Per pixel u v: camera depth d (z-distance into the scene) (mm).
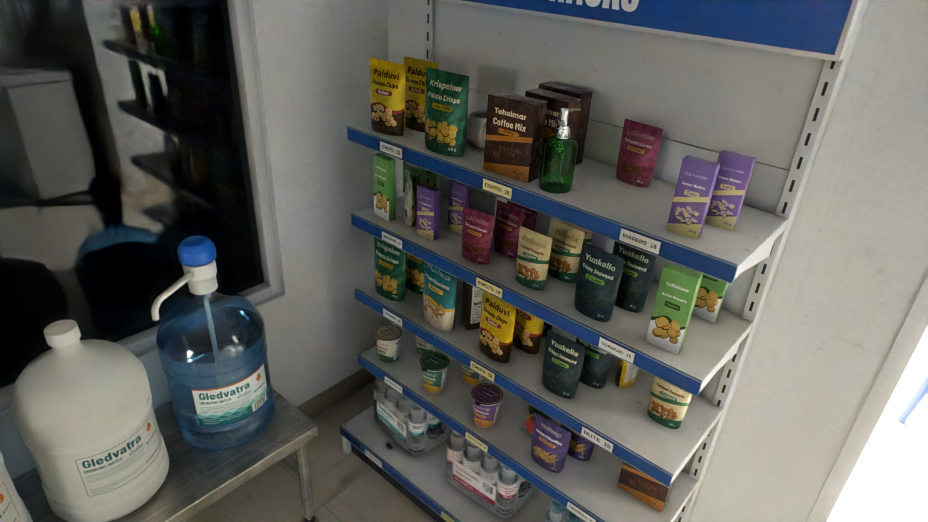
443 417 1850
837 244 1287
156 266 1710
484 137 1510
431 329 1771
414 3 1850
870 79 1151
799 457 1509
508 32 1595
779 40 1139
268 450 1665
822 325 1364
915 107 1120
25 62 1314
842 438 1420
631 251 1382
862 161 1205
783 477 1557
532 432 1762
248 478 1617
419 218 1688
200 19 1560
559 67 1528
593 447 1678
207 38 1591
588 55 1464
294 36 1717
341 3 1795
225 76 1665
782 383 1473
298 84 1783
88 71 1411
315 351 2242
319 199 1998
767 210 1307
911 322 1239
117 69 1456
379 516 1984
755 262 1237
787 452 1526
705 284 1372
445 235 1720
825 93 1153
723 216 1202
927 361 2903
